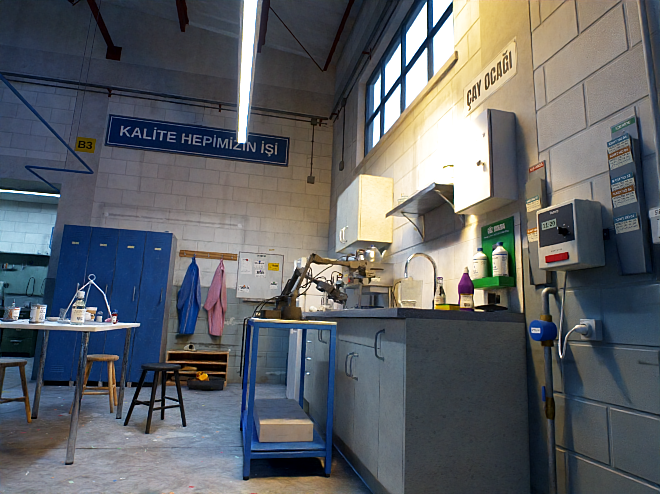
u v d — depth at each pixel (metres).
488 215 2.156
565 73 1.700
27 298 7.567
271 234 5.752
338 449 2.741
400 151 3.461
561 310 1.548
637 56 1.379
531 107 1.889
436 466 1.624
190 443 2.748
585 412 1.473
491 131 1.961
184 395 4.361
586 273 1.521
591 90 1.562
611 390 1.379
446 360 1.707
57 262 5.089
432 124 2.903
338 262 2.720
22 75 5.272
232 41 6.096
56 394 4.072
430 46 3.283
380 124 4.317
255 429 2.610
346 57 5.740
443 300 1.991
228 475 2.225
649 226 1.299
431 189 2.294
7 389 4.176
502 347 1.774
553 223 1.543
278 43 6.131
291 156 6.006
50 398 3.877
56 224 5.157
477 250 2.112
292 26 5.727
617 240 1.374
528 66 1.930
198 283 5.291
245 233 5.674
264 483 2.140
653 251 1.280
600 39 1.536
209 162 5.724
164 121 5.655
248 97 3.687
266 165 5.900
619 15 1.460
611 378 1.383
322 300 4.066
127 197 5.405
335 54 6.153
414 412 1.641
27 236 7.736
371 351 2.078
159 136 5.606
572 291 1.579
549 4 1.822
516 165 1.958
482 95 2.296
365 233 3.427
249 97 3.704
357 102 4.966
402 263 3.202
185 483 2.090
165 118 5.687
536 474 1.672
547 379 1.589
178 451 2.575
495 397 1.729
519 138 1.957
